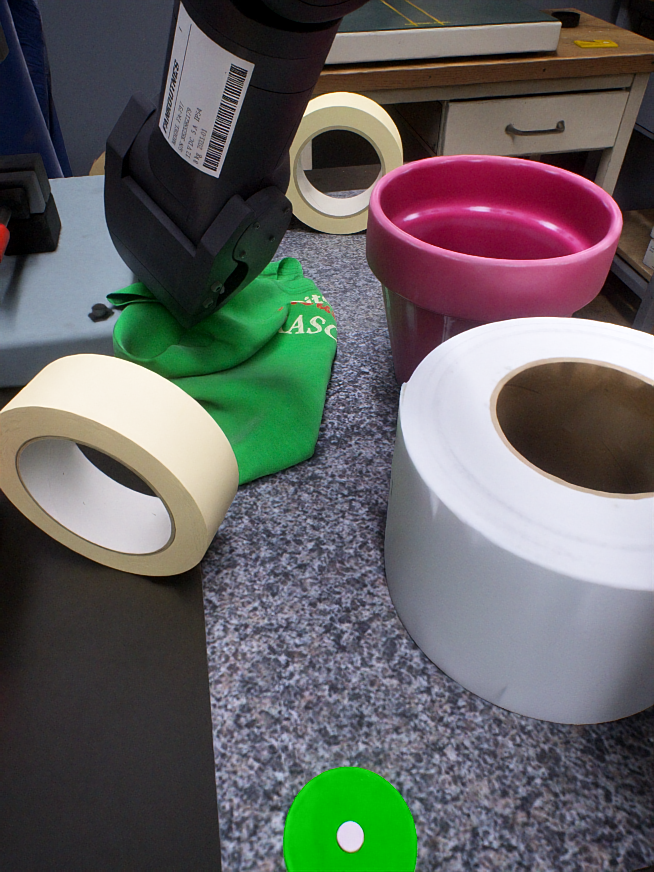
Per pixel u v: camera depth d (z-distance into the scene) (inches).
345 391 17.05
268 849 9.38
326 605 12.33
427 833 9.51
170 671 11.45
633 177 86.78
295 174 22.28
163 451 10.20
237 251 13.10
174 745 10.52
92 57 65.35
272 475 14.84
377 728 10.63
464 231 16.89
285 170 12.86
